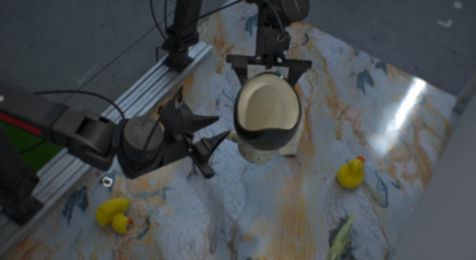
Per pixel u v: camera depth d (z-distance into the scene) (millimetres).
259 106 1020
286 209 1283
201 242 1209
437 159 1422
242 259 1193
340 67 1607
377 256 1228
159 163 875
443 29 2958
